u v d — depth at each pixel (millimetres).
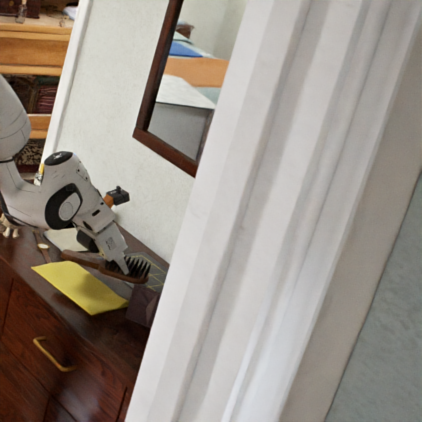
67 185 2060
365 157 802
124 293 2370
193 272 865
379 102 780
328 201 803
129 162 2750
